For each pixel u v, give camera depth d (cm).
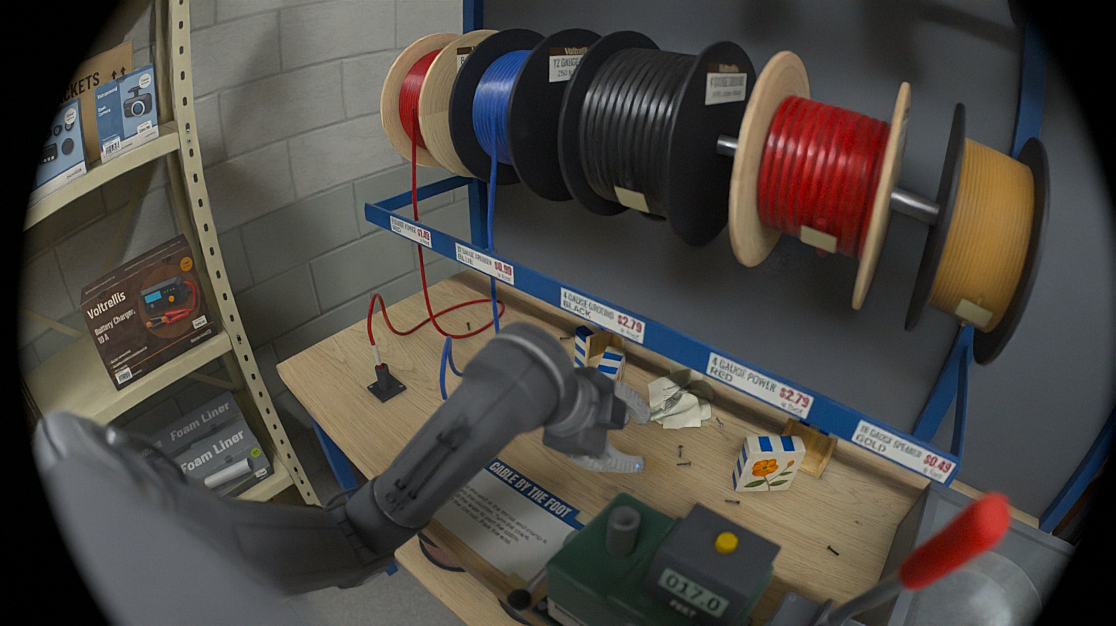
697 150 54.1
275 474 110.2
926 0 43.6
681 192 54.6
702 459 77.9
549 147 69.4
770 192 49.5
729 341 92.5
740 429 83.4
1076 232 40.4
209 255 78.5
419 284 187.3
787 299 81.0
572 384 49.2
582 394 51.6
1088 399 44.3
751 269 83.4
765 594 56.4
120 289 65.3
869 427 46.1
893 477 71.3
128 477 16.8
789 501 69.6
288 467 109.9
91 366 74.3
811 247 74.2
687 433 82.9
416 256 181.2
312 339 157.0
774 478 70.1
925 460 42.3
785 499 70.0
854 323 74.0
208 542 8.9
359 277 164.4
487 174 78.5
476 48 66.3
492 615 115.4
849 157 42.8
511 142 63.5
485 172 78.0
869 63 54.8
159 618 6.6
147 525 8.6
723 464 76.9
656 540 48.9
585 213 102.4
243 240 124.6
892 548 57.9
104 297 62.3
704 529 42.1
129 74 51.3
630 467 60.3
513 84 60.2
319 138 132.4
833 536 63.1
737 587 36.7
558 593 48.0
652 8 72.6
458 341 103.8
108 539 7.7
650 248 95.7
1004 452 59.5
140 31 70.3
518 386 43.5
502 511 69.1
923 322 65.1
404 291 182.7
